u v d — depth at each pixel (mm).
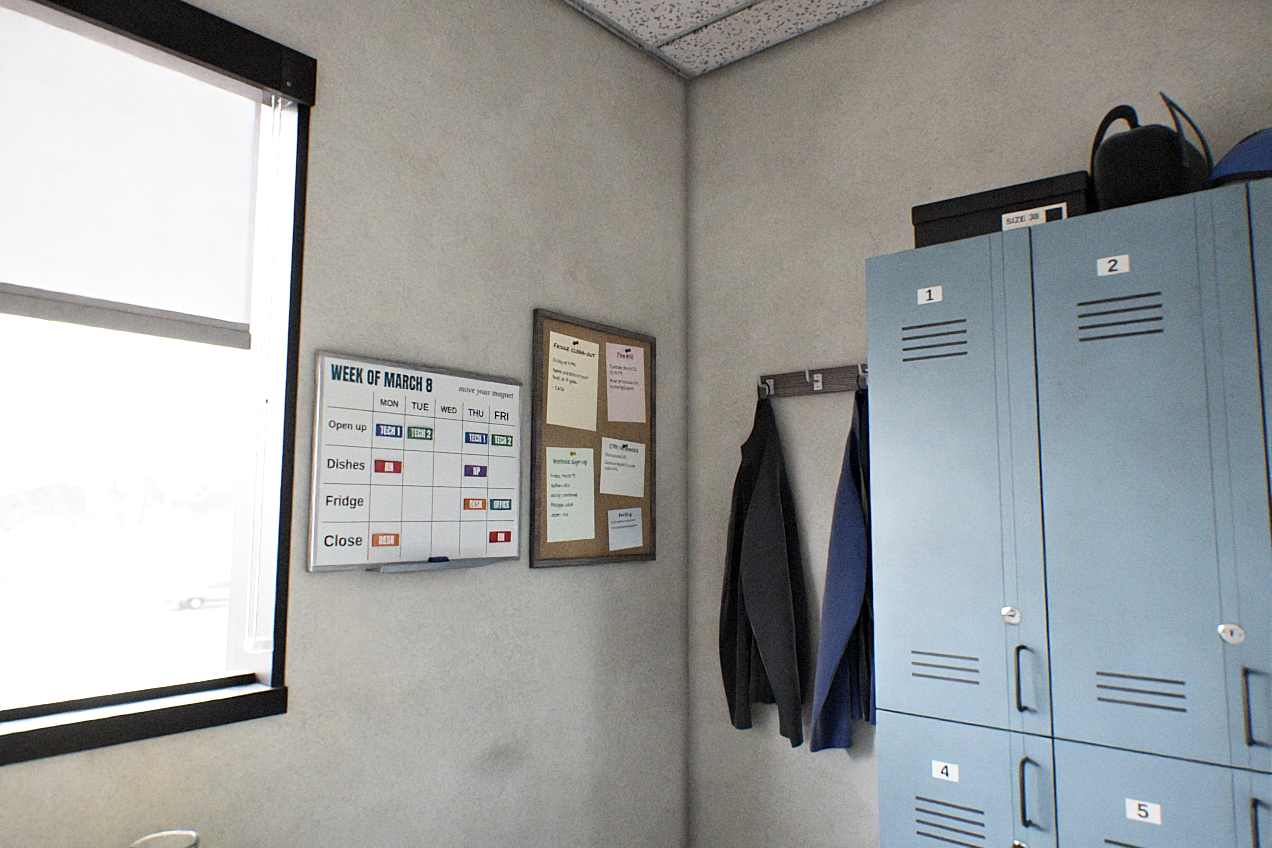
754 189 2338
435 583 1728
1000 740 1436
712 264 2411
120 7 1322
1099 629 1353
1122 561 1340
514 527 1880
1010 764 1423
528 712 1896
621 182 2263
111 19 1311
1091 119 1793
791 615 2057
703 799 2286
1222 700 1242
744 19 2196
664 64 2423
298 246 1551
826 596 1970
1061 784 1371
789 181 2267
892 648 1571
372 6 1700
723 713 2267
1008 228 1608
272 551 1494
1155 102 1717
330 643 1545
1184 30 1694
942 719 1509
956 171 1973
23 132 1267
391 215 1703
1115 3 1781
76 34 1330
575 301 2098
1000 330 1490
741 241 2353
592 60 2204
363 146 1664
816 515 2136
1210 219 1300
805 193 2232
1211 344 1286
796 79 2278
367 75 1681
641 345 2262
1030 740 1406
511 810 1842
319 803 1510
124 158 1371
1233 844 1220
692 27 2250
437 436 1737
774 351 2255
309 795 1496
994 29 1942
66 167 1308
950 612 1507
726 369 2351
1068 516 1396
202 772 1363
